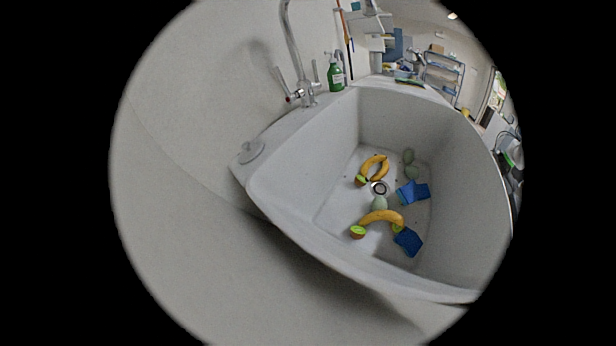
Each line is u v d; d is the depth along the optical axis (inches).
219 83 5.29
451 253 3.51
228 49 4.06
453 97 53.43
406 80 16.54
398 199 13.82
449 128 8.86
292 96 8.81
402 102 12.31
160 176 2.18
